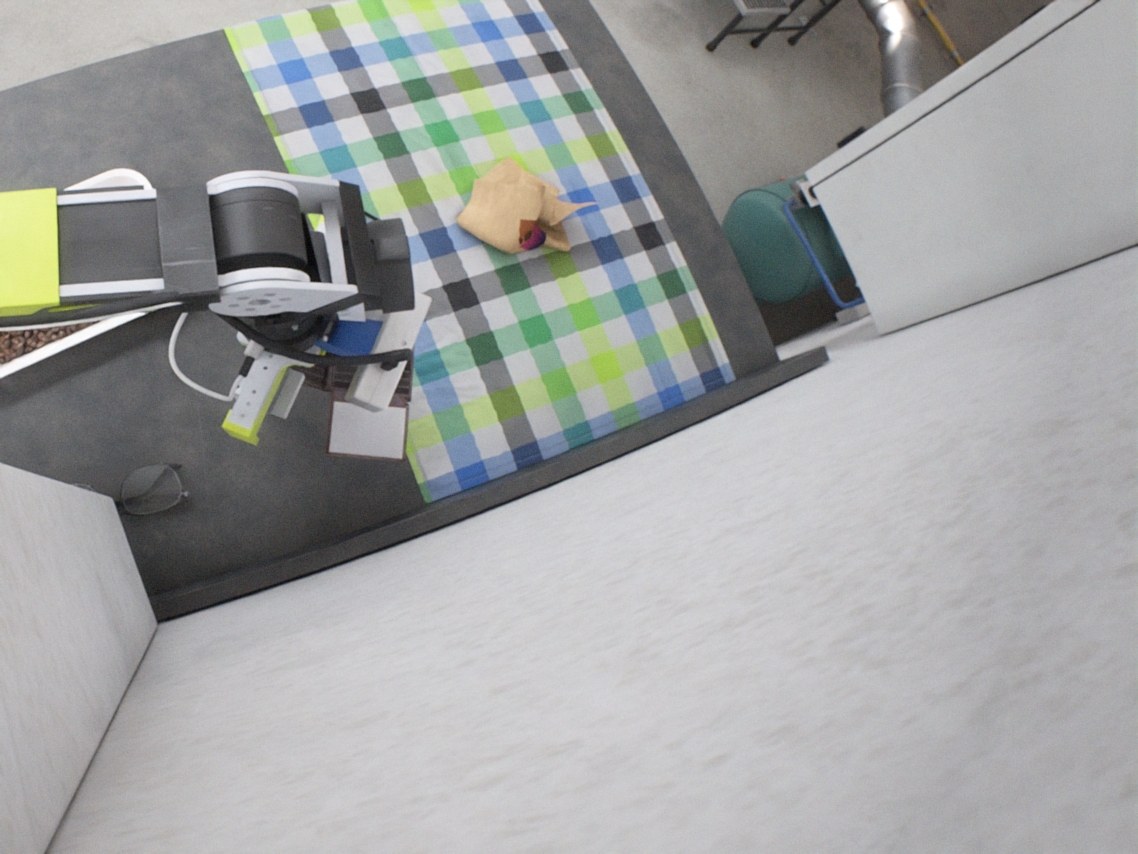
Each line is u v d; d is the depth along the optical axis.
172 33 1.883
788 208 1.321
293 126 0.831
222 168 0.821
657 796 0.104
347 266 0.466
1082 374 0.190
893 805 0.070
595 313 0.787
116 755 0.252
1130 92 0.336
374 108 0.837
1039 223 0.463
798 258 1.388
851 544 0.174
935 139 0.550
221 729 0.250
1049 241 0.457
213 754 0.223
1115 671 0.062
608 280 0.795
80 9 1.903
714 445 0.493
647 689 0.151
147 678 0.396
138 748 0.254
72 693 0.259
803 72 1.894
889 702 0.093
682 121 1.843
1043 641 0.080
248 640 0.424
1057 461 0.139
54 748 0.210
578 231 0.807
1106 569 0.084
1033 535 0.114
